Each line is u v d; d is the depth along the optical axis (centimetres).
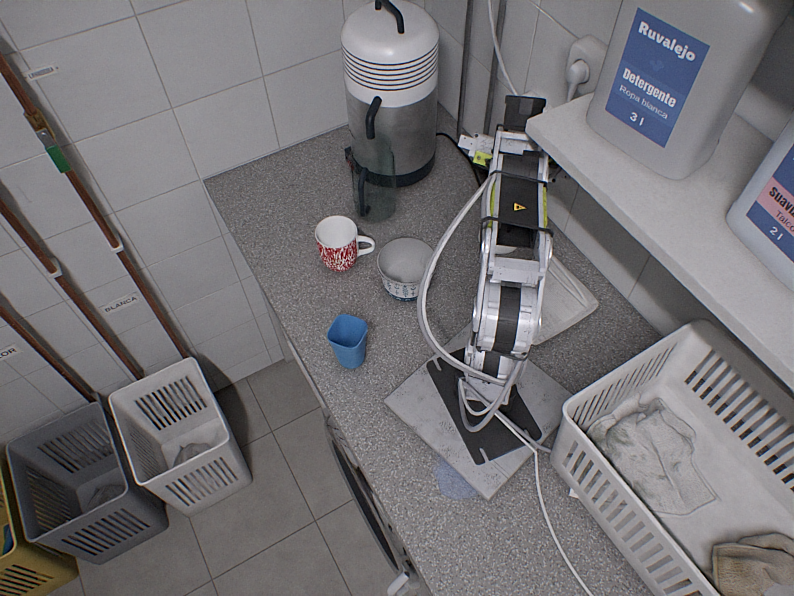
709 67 64.5
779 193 64.1
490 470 103.4
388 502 101.8
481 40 129.6
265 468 198.3
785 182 63.0
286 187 142.0
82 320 157.4
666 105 70.9
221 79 127.8
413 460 105.6
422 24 115.6
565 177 107.6
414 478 103.9
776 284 67.8
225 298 179.8
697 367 113.5
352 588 178.2
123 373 181.2
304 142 150.3
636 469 103.2
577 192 122.9
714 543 97.2
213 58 123.5
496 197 80.9
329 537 186.2
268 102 137.9
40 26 103.7
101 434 182.5
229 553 184.1
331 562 182.2
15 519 156.4
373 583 178.9
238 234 134.4
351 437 108.1
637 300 120.7
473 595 93.8
